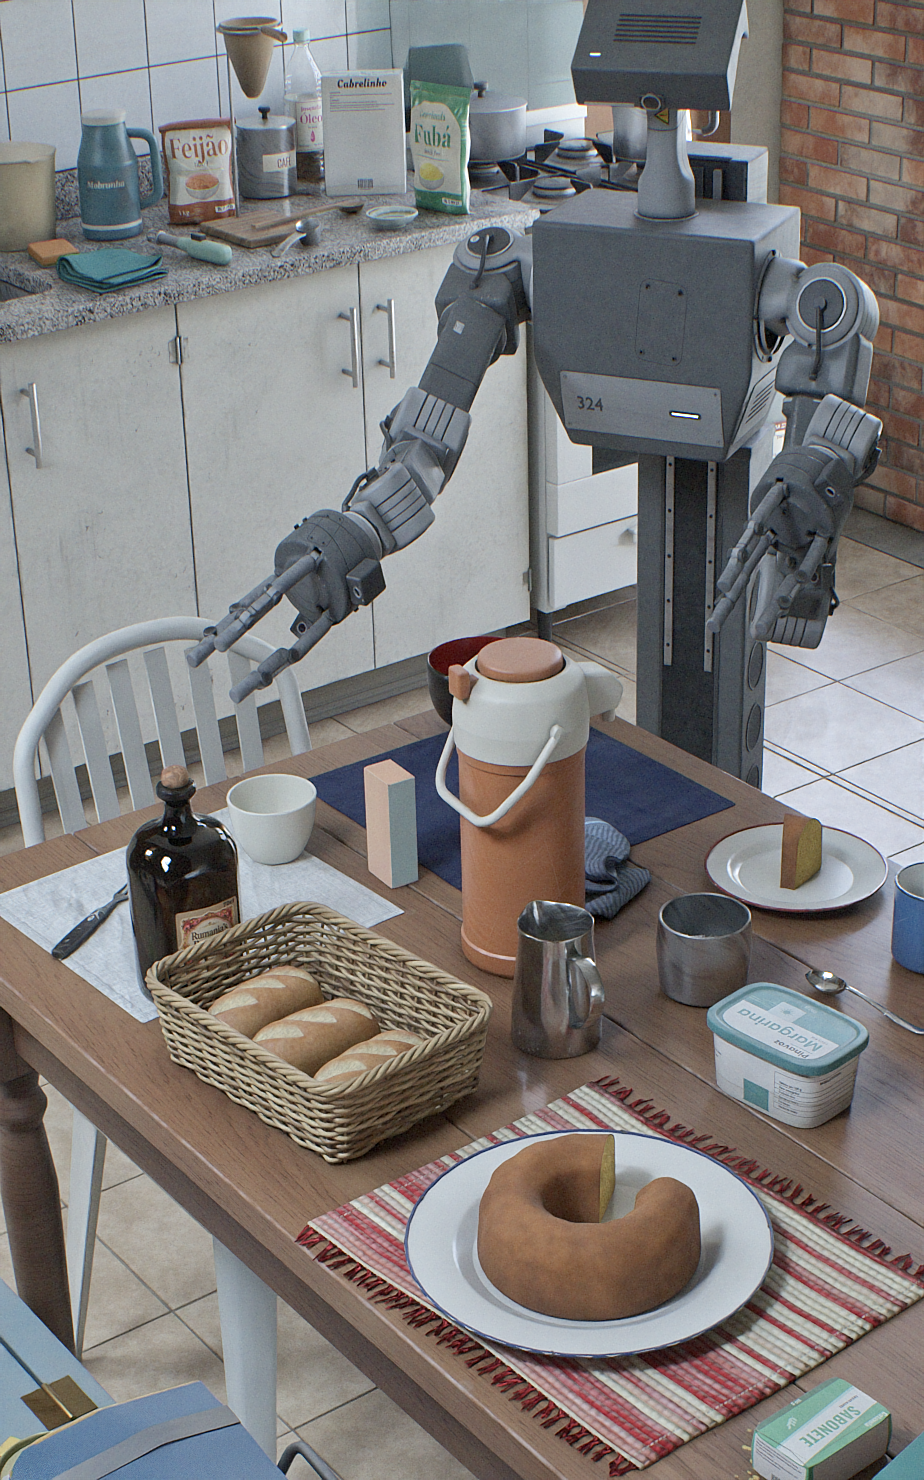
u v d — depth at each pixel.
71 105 4.467
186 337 4.189
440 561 4.723
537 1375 1.855
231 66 4.634
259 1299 2.726
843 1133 2.121
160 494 4.284
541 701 2.212
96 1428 1.760
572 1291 1.888
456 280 3.017
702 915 2.342
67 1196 3.473
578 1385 1.844
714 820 2.623
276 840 2.527
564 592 4.893
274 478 4.416
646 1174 2.050
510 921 2.321
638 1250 1.885
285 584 2.460
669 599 3.325
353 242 4.304
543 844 2.282
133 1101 2.200
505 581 4.842
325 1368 3.141
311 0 4.679
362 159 4.579
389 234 4.346
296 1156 2.113
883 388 5.535
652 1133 2.122
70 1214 3.007
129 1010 2.323
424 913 2.467
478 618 4.837
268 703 4.704
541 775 2.247
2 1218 3.433
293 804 2.594
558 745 2.235
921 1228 2.003
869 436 2.625
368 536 2.541
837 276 2.857
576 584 4.904
